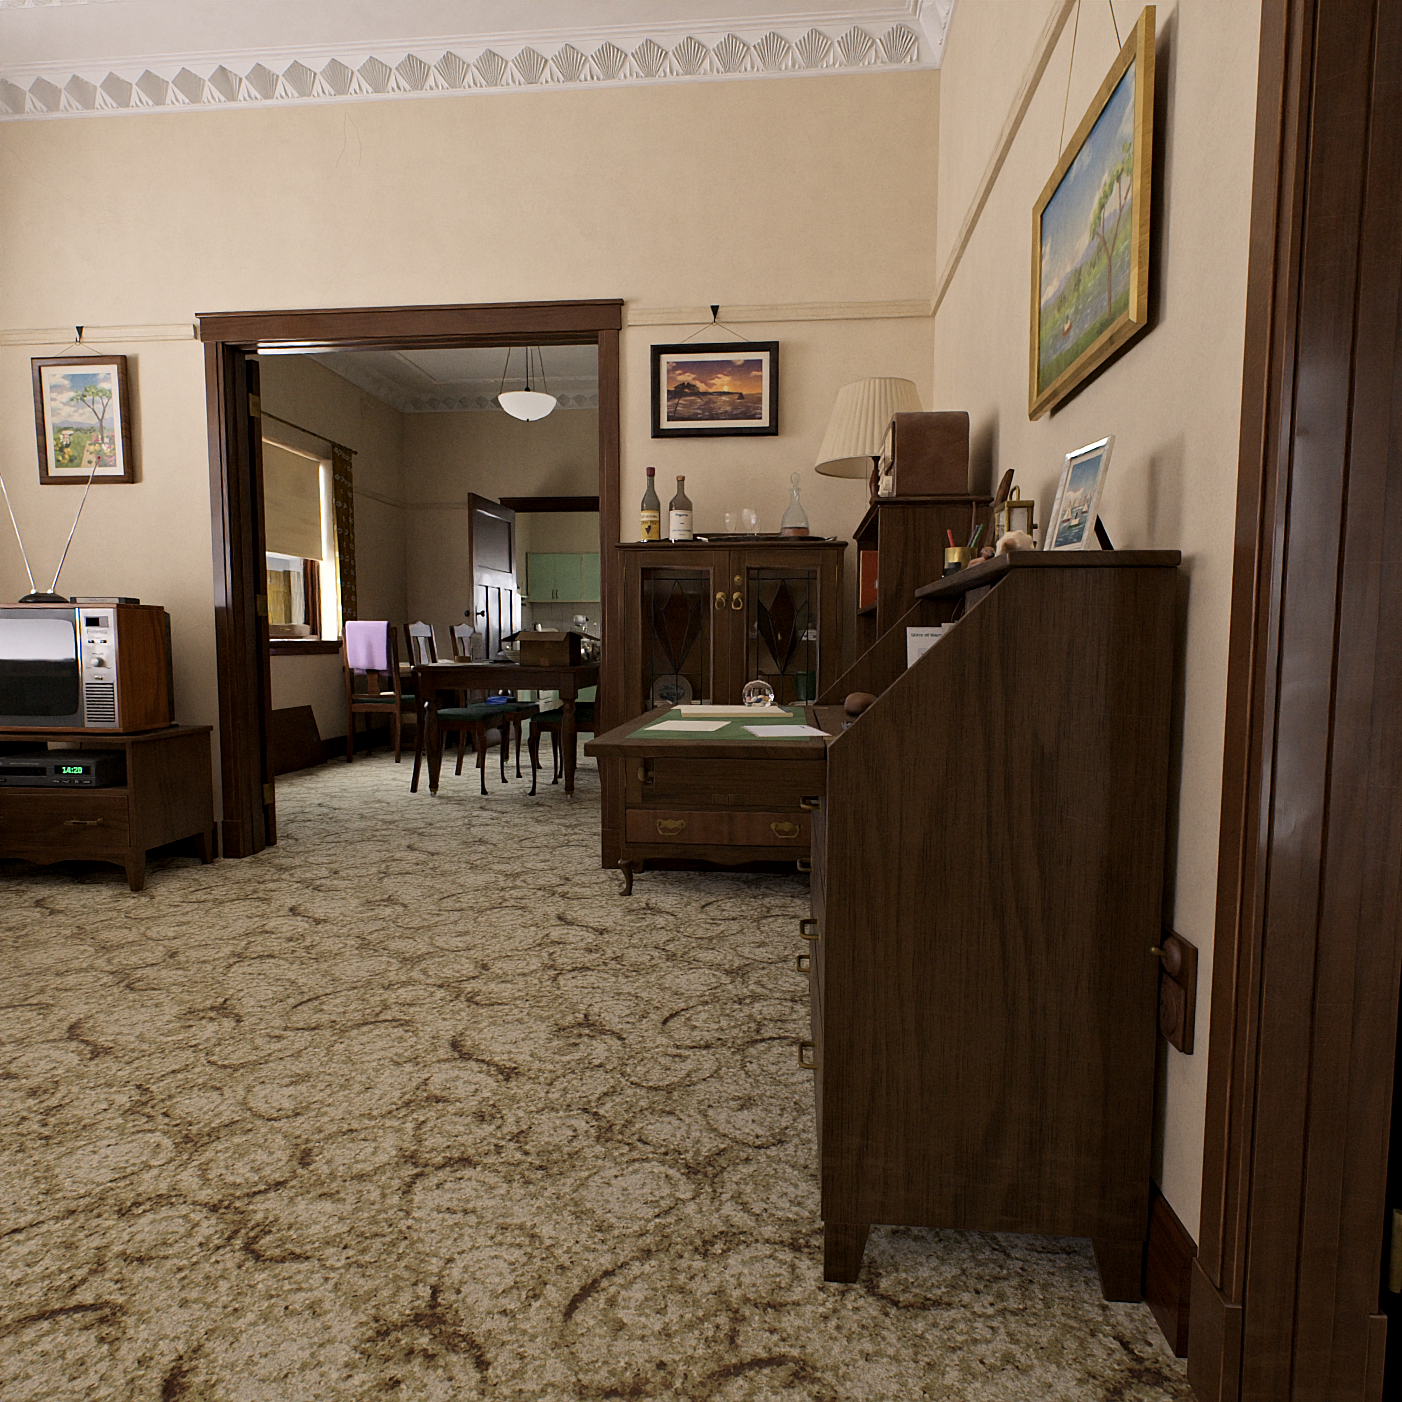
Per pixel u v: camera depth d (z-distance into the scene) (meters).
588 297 3.381
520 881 3.347
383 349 3.588
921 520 2.202
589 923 2.852
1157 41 1.278
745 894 3.184
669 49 3.217
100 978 2.377
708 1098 1.762
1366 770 0.931
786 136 3.266
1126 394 1.382
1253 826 0.967
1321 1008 0.955
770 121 3.267
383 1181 1.489
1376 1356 0.989
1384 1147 0.972
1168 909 1.209
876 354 3.298
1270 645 0.942
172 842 3.703
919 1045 1.217
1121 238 1.324
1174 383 1.208
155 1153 1.568
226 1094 1.772
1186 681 1.162
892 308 3.262
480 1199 1.441
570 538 12.017
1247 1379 1.001
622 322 3.376
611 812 3.516
